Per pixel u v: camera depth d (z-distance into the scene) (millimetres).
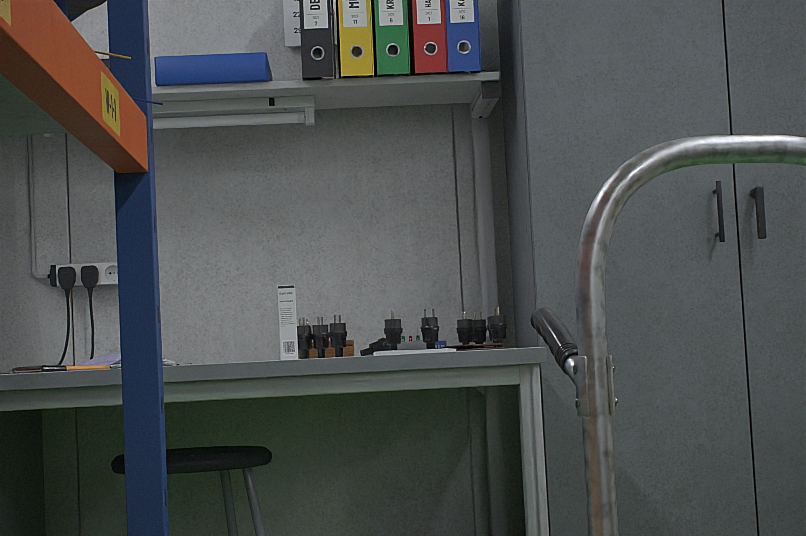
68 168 3540
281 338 2834
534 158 3153
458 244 3567
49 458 3490
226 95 3288
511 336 3555
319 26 3226
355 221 3559
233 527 3124
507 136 3506
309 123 3348
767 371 3142
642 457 3118
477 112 3453
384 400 3532
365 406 3529
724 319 3146
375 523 3510
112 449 3498
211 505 3498
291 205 3556
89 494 3488
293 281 3543
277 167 3561
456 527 3518
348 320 3542
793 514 3123
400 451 3525
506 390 3545
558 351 1591
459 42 3236
